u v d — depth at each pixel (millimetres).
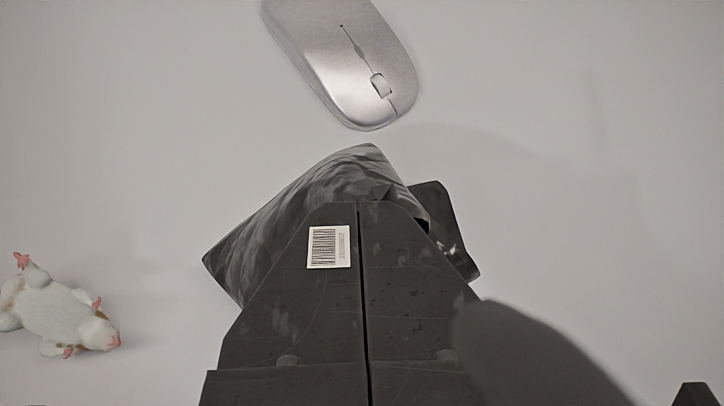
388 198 188
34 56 312
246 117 322
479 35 366
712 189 361
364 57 324
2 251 279
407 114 340
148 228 295
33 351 269
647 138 364
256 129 321
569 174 346
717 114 379
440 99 347
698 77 386
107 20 325
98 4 327
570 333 316
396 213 177
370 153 244
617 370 314
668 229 347
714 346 328
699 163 365
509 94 356
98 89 312
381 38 329
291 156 320
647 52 385
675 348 324
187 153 310
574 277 327
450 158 336
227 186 308
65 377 268
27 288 240
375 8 335
